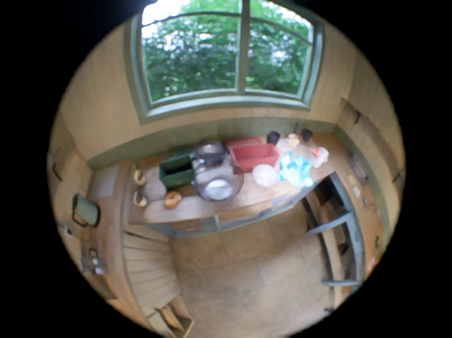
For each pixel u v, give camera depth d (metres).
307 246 1.004
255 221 1.262
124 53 0.166
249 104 0.640
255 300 0.625
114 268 0.207
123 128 0.505
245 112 0.701
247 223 1.209
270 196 0.573
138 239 0.523
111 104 0.350
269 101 0.647
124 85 0.319
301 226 1.193
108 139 0.494
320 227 0.893
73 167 0.286
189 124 0.666
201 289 0.733
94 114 0.308
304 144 0.859
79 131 0.279
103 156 0.552
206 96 0.623
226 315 0.474
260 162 0.607
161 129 0.632
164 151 0.757
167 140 0.706
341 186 0.665
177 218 0.488
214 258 1.000
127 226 0.468
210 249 1.065
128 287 0.165
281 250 1.029
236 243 1.117
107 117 0.388
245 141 0.782
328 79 0.492
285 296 0.592
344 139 0.925
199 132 0.741
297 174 0.624
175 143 0.746
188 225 0.818
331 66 0.371
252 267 0.928
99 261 0.154
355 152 0.777
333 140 0.995
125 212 0.498
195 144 0.806
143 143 0.651
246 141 0.783
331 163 0.743
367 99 0.325
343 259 0.515
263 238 1.144
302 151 0.800
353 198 0.517
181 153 0.700
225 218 0.871
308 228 1.164
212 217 1.246
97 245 0.242
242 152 0.663
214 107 0.608
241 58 0.454
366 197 0.492
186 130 0.696
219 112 0.661
